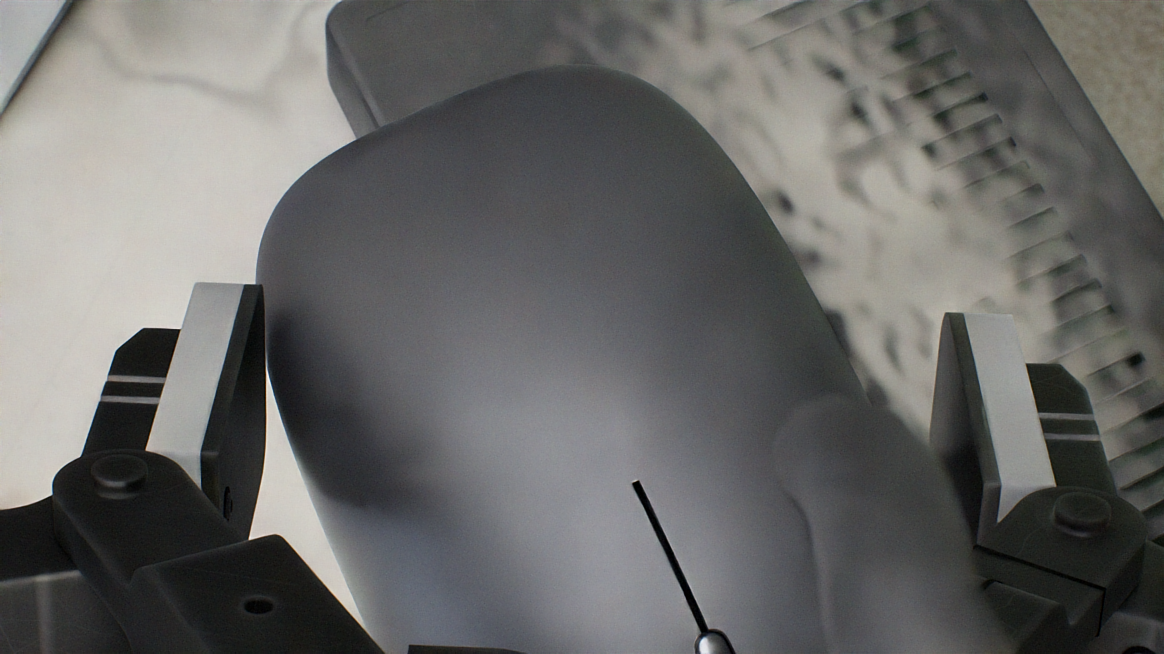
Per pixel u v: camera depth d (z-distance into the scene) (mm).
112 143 588
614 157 291
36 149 587
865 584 79
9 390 565
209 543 241
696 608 290
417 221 288
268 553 231
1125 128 591
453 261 284
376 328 283
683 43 555
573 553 273
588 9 558
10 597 244
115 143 588
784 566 274
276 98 592
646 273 283
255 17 600
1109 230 539
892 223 538
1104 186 543
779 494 276
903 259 535
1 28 584
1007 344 281
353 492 282
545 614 272
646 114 297
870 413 91
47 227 580
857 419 90
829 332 292
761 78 552
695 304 282
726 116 549
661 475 275
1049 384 282
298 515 555
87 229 580
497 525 275
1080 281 535
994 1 559
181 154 587
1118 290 534
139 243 578
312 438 287
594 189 288
